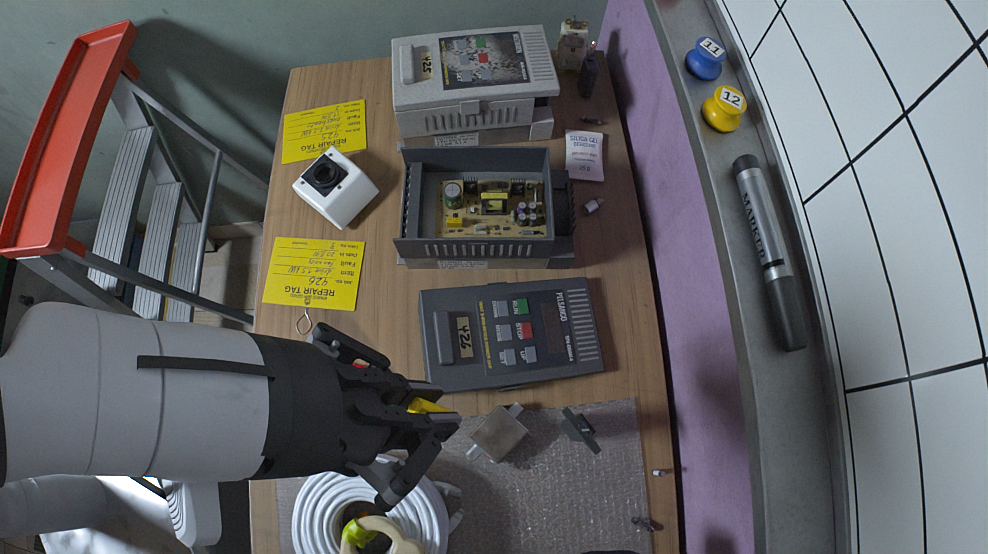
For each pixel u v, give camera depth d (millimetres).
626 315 583
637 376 558
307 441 210
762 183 286
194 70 767
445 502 510
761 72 310
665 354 589
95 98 529
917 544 162
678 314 545
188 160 1043
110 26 584
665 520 500
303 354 228
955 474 148
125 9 595
